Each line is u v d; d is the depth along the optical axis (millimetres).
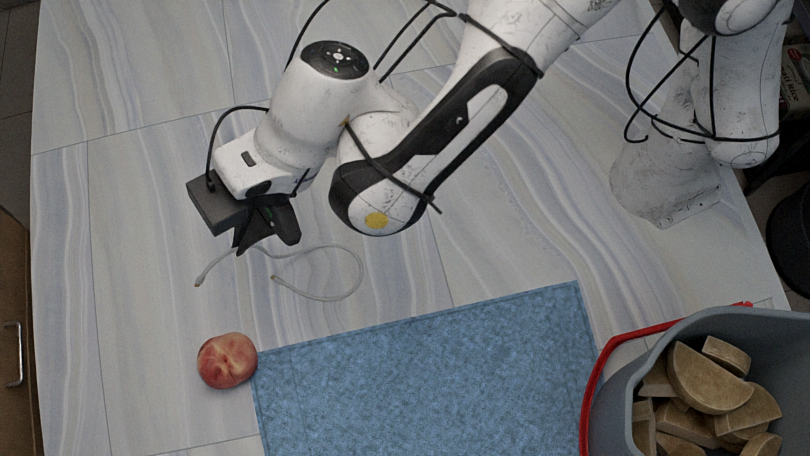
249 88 1182
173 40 1220
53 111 1152
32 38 2173
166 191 1096
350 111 660
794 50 1925
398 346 1008
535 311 1038
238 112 1161
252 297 1032
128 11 1247
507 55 543
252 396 972
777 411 881
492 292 1051
